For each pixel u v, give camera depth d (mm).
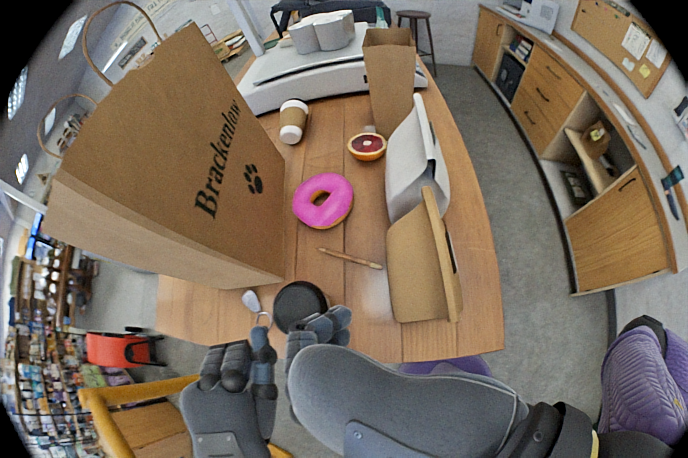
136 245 145
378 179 365
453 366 823
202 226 170
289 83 388
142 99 82
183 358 1317
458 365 876
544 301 1002
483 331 270
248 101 418
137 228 108
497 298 278
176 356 1333
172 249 162
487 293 284
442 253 150
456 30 1252
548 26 510
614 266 551
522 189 1215
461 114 1475
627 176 380
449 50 1533
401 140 242
